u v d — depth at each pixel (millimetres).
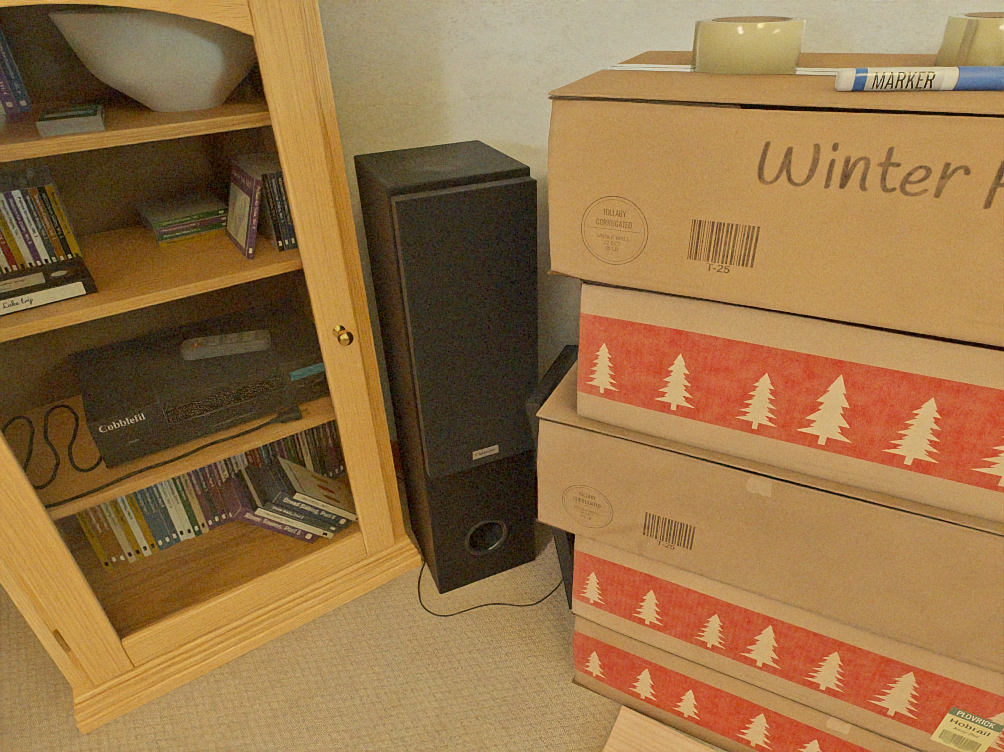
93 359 1145
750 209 590
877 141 520
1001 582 657
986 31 604
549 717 1083
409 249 878
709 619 890
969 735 784
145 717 1104
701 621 899
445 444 1073
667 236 636
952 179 511
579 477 847
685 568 844
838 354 628
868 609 748
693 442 756
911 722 817
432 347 970
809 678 859
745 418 710
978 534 643
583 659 1082
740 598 843
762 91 580
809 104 528
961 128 492
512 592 1303
